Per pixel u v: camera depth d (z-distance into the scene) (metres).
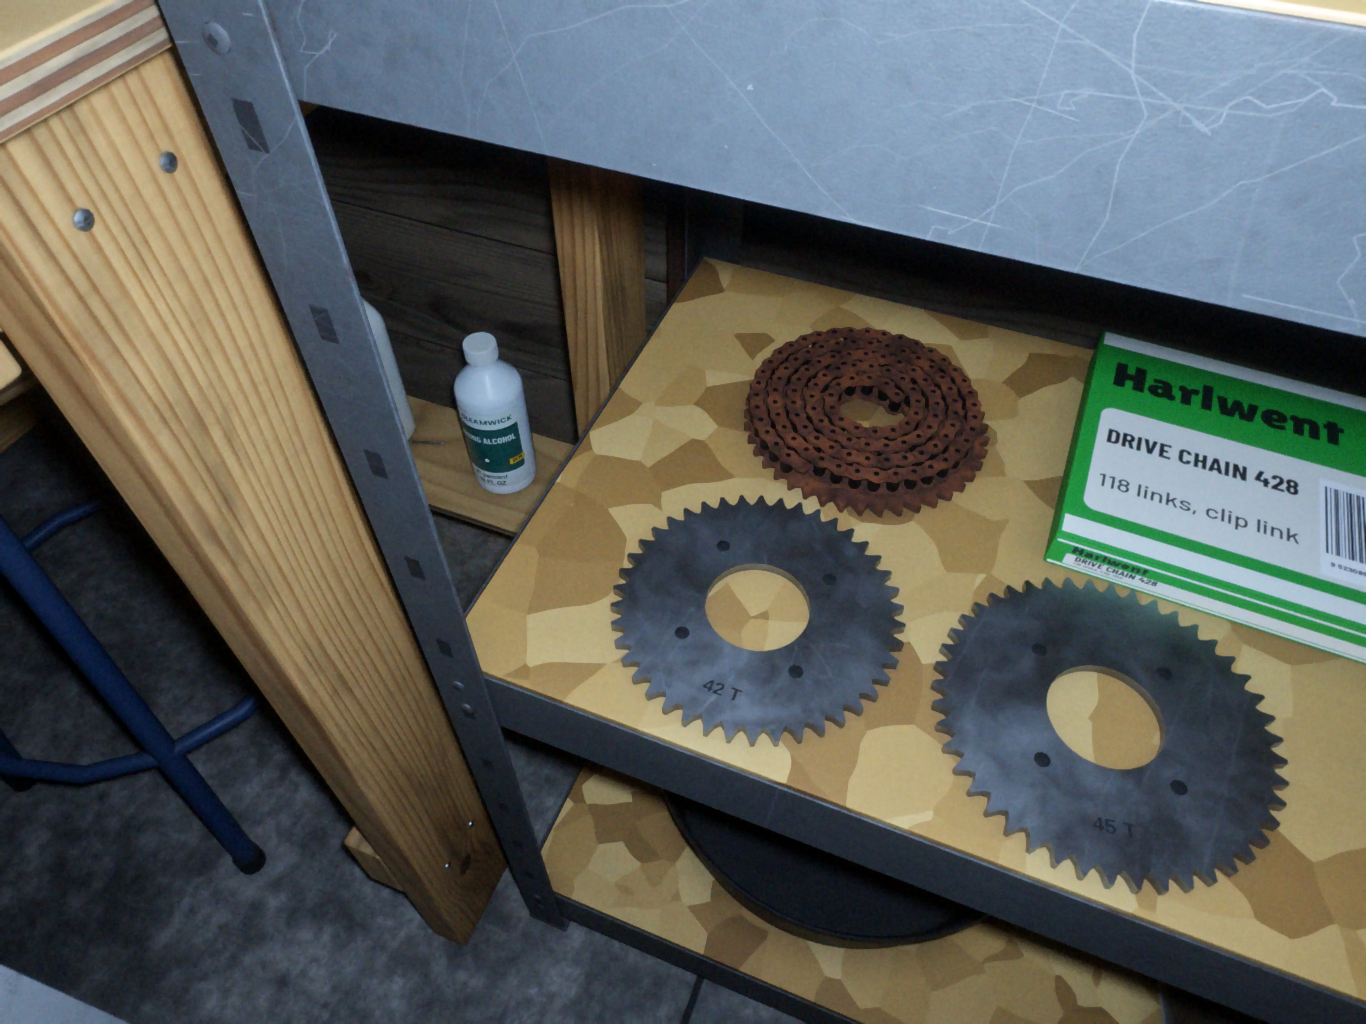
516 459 0.952
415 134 0.963
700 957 0.805
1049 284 0.819
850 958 0.805
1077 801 0.478
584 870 0.852
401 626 0.589
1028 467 0.640
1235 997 0.466
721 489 0.624
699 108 0.223
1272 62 0.173
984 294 0.850
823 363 0.672
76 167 0.297
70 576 1.182
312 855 0.957
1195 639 0.542
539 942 0.904
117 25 0.265
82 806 0.988
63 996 0.560
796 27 0.201
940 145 0.208
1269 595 0.534
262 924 0.912
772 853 0.861
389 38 0.242
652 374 0.698
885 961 0.804
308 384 0.435
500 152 0.939
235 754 1.028
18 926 0.909
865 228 0.847
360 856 0.773
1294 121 0.179
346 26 0.244
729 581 0.574
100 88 0.297
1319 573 0.545
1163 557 0.551
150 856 0.954
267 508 0.433
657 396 0.683
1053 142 0.198
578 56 0.225
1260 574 0.544
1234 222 0.196
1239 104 0.180
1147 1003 0.785
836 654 0.533
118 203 0.315
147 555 1.205
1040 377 0.701
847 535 0.590
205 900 0.926
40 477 1.292
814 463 0.610
